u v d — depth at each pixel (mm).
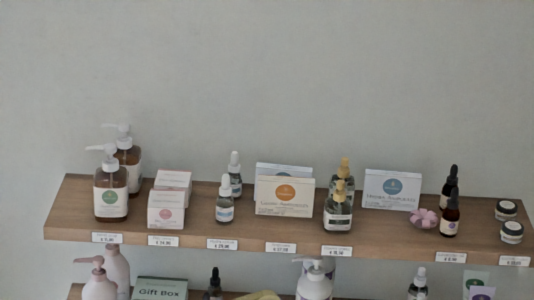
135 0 1719
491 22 1727
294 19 1731
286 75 1787
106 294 1845
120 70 1788
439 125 1834
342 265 2003
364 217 1815
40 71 1792
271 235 1742
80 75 1795
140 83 1801
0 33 1755
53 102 1824
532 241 1775
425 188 1905
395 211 1841
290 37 1749
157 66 1783
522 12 1717
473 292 1907
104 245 1988
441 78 1785
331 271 1909
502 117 1823
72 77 1797
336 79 1789
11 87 1810
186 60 1775
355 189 1909
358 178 1896
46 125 1849
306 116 1829
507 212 1814
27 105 1828
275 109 1823
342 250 1736
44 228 1726
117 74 1792
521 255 1737
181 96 1813
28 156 1884
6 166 1897
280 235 1744
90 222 1746
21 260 2011
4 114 1839
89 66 1785
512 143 1851
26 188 1922
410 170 1885
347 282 2025
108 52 1770
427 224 1769
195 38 1753
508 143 1851
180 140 1860
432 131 1841
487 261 1745
